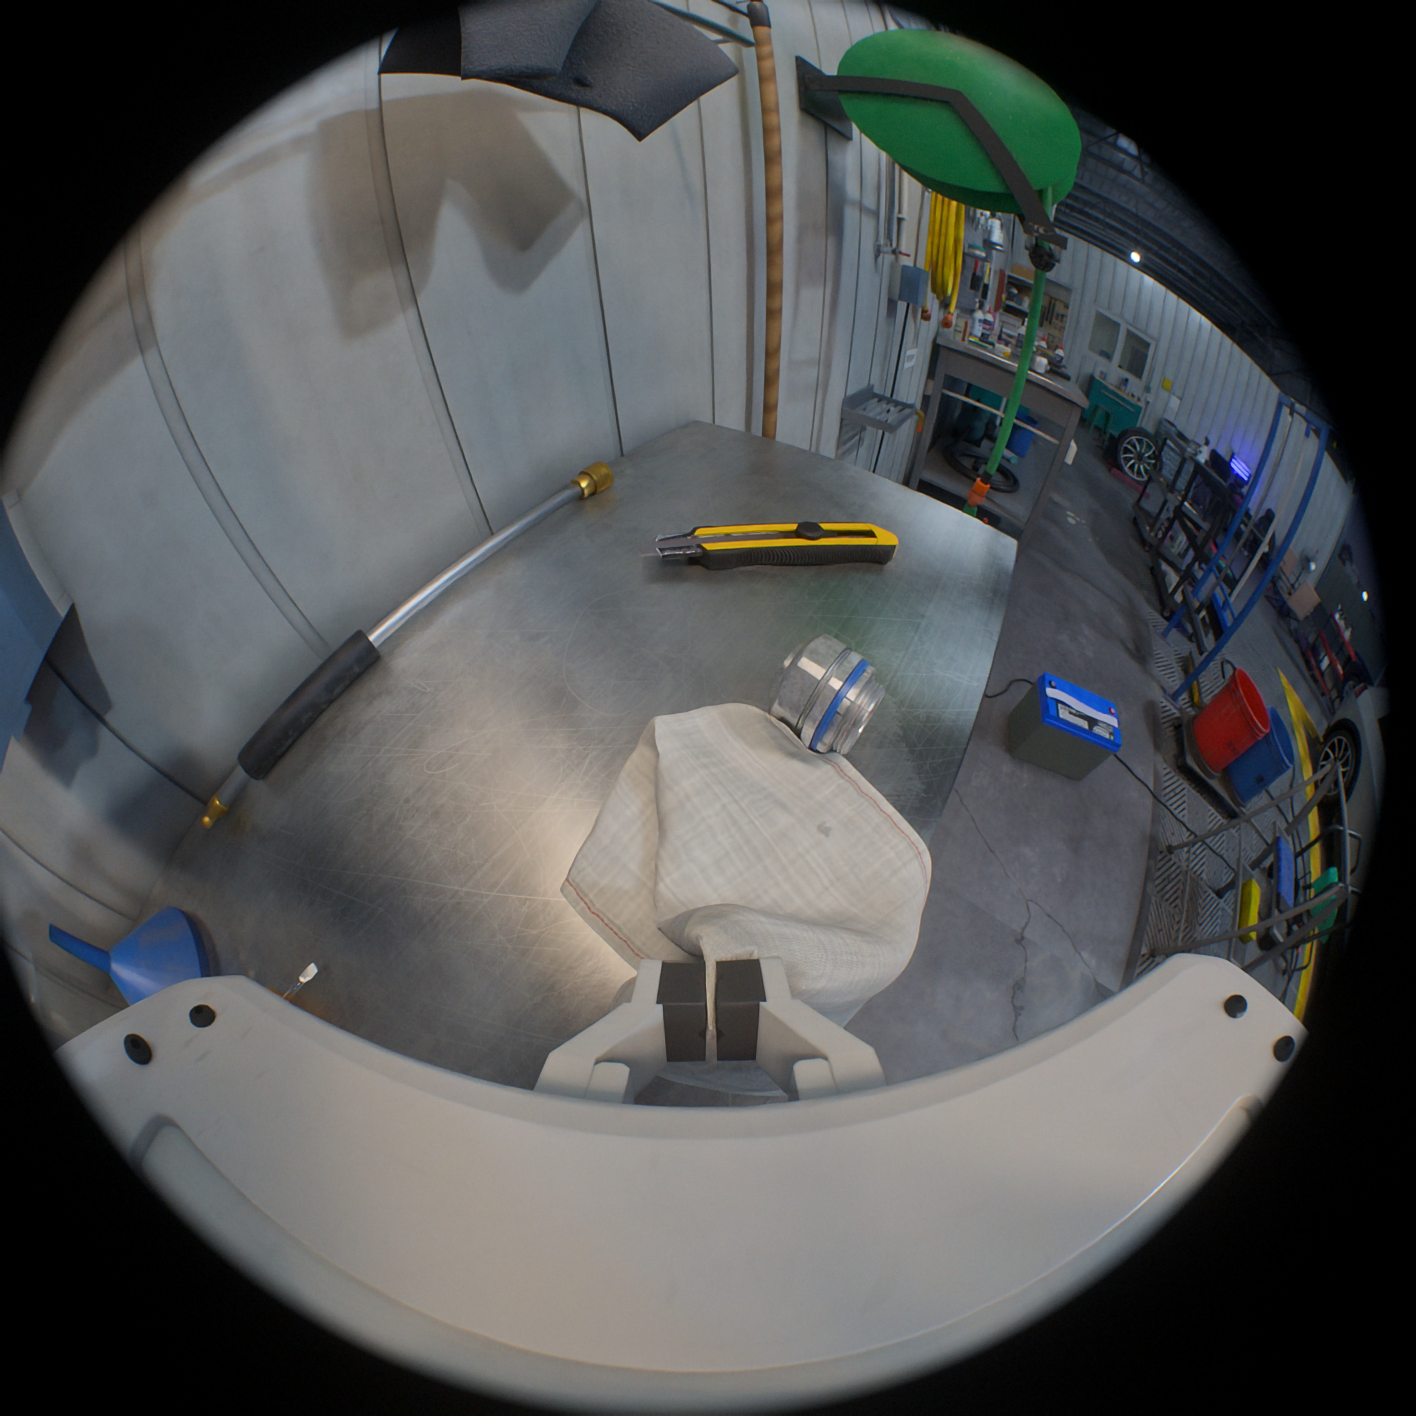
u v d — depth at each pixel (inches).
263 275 3.77
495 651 11.74
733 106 7.34
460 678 11.27
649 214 10.84
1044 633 55.66
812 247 18.43
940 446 78.63
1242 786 26.70
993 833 39.59
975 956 32.53
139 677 5.98
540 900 7.89
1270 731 20.73
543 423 14.44
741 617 11.85
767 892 7.53
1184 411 88.67
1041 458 99.77
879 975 5.22
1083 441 122.64
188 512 5.91
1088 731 35.46
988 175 6.97
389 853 8.45
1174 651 51.92
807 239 17.62
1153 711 45.02
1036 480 88.70
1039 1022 26.51
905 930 6.29
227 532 7.36
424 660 11.79
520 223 8.20
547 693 10.78
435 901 7.84
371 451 9.97
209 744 8.91
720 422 22.73
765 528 13.10
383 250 5.98
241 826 8.70
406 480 11.50
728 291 16.72
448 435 11.91
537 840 8.62
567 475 16.84
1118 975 26.09
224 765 9.62
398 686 11.29
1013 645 54.53
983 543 13.73
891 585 12.39
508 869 8.26
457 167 5.16
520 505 15.83
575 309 12.14
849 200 17.07
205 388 4.53
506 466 14.31
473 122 3.88
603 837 8.29
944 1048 27.80
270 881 7.83
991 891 36.03
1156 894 30.59
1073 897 33.34
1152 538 66.88
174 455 4.73
